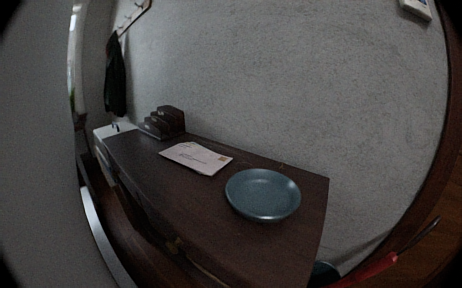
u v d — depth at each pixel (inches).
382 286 11.95
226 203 11.01
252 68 16.59
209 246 7.54
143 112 37.29
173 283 24.31
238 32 15.78
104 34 45.47
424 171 6.89
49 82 5.83
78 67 41.28
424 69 4.63
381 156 10.63
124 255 27.78
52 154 5.26
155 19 23.88
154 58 27.55
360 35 8.35
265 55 15.11
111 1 37.87
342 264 15.82
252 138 19.77
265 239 8.06
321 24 10.27
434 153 5.67
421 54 4.24
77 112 44.68
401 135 8.64
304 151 16.10
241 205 10.32
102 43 46.98
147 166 15.02
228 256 6.99
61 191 4.96
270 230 8.69
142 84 33.71
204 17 17.52
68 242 2.87
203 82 21.65
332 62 11.29
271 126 17.66
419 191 7.43
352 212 13.90
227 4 14.86
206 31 18.25
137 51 31.62
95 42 43.59
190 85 23.45
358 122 11.55
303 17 10.97
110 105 39.33
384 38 6.76
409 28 3.98
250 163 16.82
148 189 11.67
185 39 20.96
